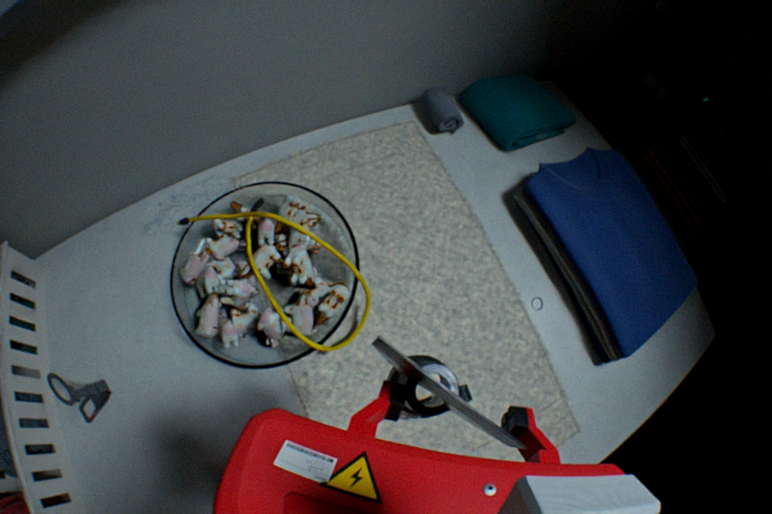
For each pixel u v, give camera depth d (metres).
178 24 0.305
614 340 0.391
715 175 0.611
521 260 0.494
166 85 0.375
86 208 0.474
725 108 0.811
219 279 0.437
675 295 0.404
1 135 0.248
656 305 0.403
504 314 0.455
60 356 0.397
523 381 0.414
